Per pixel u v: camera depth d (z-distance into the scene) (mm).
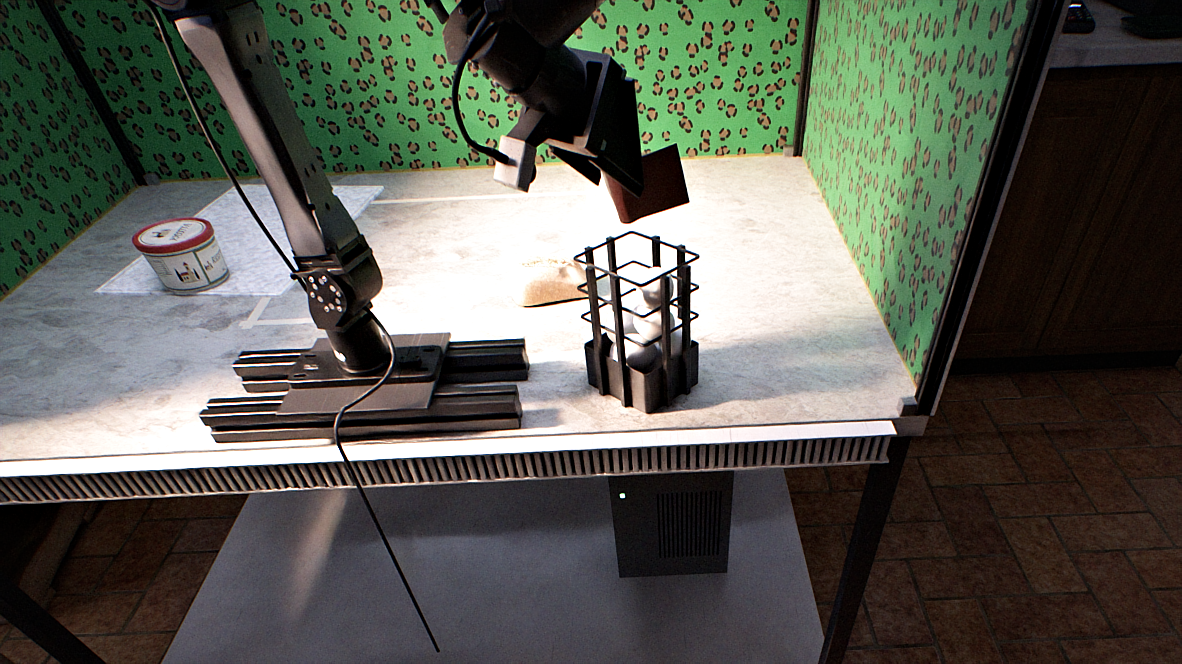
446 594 1526
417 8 1255
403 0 1246
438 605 1506
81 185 1293
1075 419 2267
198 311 1079
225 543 1649
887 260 975
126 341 1025
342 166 1445
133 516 2076
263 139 649
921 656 1673
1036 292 2155
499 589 1531
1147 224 2004
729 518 1415
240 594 1541
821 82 1272
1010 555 1884
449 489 1756
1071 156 1860
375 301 1086
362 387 842
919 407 844
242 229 1271
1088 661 1651
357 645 1440
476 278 1128
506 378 925
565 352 973
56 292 1134
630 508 1382
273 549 1631
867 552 1057
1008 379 2426
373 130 1398
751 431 849
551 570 1565
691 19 1284
